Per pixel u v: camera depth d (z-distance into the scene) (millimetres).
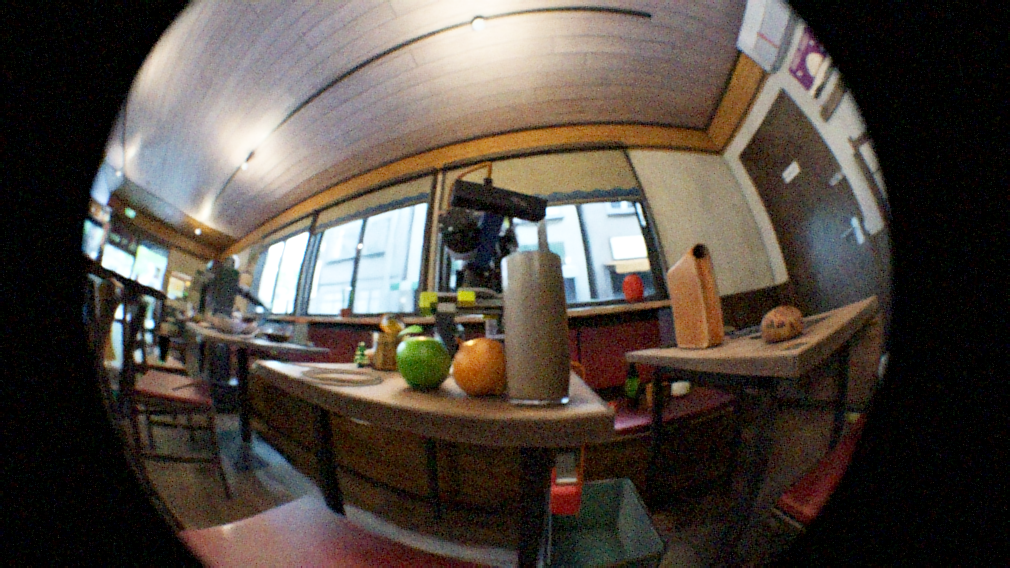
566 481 104
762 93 483
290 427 944
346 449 830
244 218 2405
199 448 326
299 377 235
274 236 2333
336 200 1990
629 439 607
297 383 226
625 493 453
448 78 1245
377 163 2012
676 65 860
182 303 2157
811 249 475
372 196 1894
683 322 520
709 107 1072
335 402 204
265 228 2582
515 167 1594
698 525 257
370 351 516
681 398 733
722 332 354
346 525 177
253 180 1756
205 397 350
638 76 1068
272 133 1281
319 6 482
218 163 1273
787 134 438
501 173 1604
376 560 124
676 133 1382
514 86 1325
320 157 1771
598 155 1464
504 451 703
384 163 2020
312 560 80
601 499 485
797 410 407
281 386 233
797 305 614
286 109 1135
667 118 1353
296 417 952
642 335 1042
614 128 1531
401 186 1825
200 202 1659
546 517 392
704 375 337
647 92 1177
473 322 1206
